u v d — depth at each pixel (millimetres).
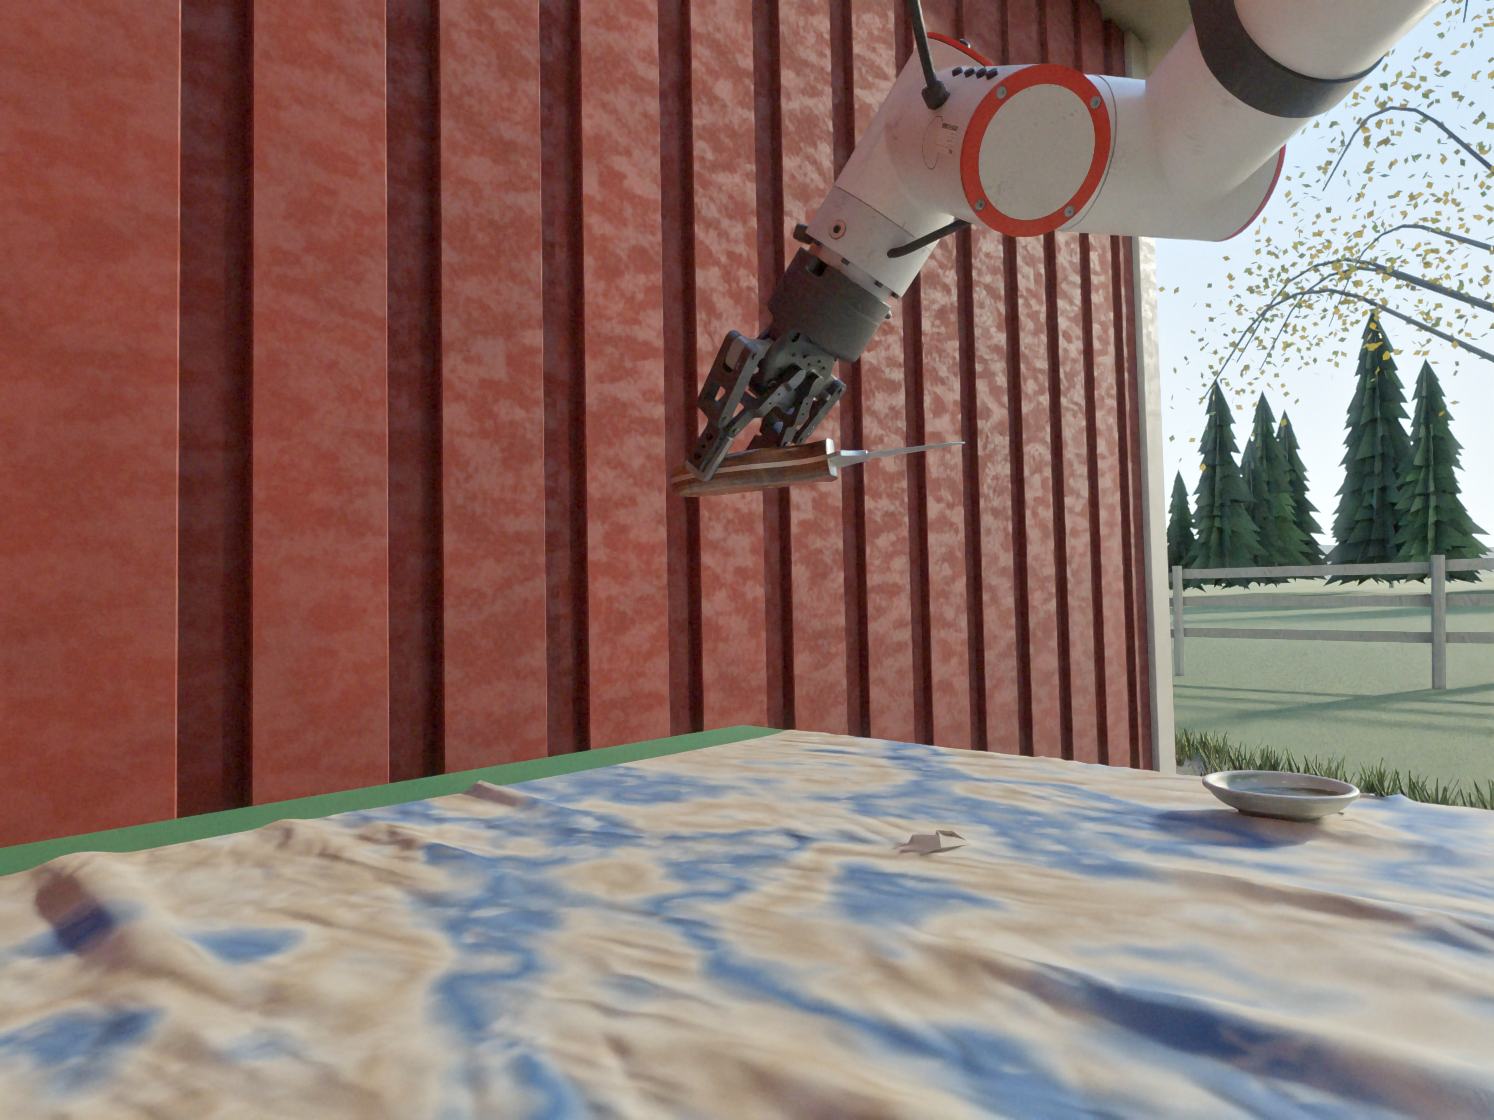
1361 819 602
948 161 447
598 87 1201
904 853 547
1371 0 350
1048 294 2174
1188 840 565
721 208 1357
